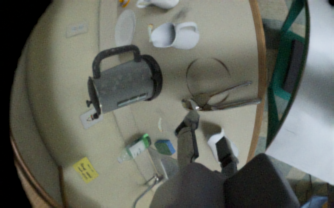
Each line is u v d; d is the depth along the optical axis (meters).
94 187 0.431
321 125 0.167
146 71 0.338
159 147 0.530
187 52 0.291
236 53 0.227
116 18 0.367
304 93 0.180
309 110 0.184
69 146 0.329
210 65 0.276
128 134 0.607
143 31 0.331
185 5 0.219
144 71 0.333
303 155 0.225
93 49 0.355
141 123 0.598
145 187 0.776
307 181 0.911
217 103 0.312
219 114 0.324
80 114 0.377
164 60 0.344
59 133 0.282
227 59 0.246
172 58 0.325
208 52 0.262
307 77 0.161
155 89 0.393
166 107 0.431
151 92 0.387
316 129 0.181
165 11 0.254
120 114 0.550
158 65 0.360
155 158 0.694
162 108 0.447
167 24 0.195
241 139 0.317
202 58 0.278
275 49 0.735
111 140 0.537
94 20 0.285
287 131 0.241
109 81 0.259
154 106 0.470
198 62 0.289
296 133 0.226
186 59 0.303
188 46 0.241
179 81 0.349
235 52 0.227
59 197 0.127
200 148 0.427
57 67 0.223
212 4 0.188
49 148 0.225
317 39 0.096
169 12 0.251
